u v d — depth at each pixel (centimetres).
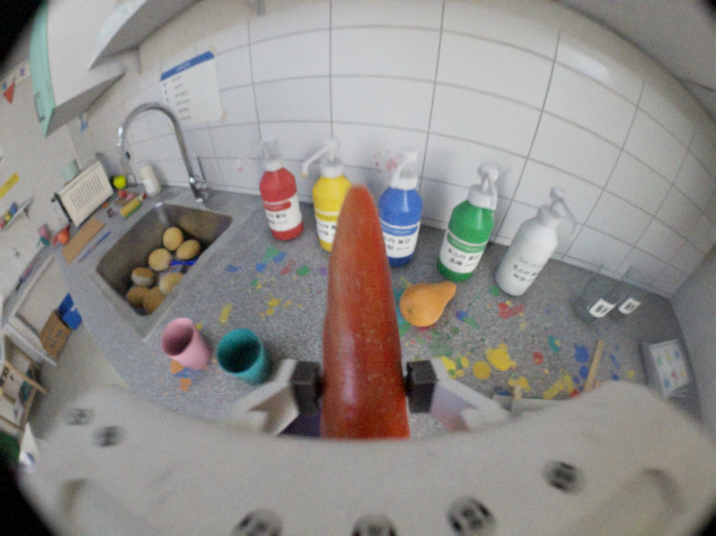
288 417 7.6
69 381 63.0
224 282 41.7
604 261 45.3
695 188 20.0
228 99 43.9
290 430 25.1
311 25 29.7
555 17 17.9
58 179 71.3
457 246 38.9
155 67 36.4
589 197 37.4
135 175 75.7
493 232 52.1
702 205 20.3
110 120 53.1
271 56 35.3
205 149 56.6
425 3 23.6
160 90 42.6
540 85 27.7
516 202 45.1
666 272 37.0
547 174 38.4
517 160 39.0
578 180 36.3
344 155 49.4
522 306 40.8
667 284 38.8
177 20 26.5
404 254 44.2
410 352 34.6
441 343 35.7
